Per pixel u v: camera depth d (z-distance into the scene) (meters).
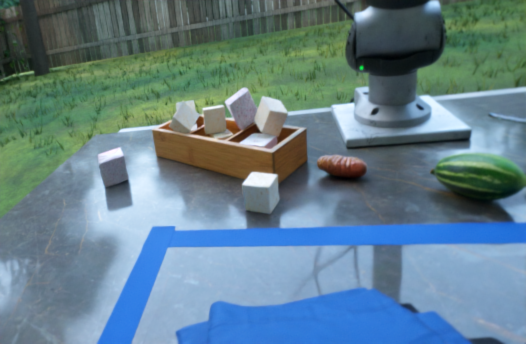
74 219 0.493
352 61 0.556
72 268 0.396
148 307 0.326
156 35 9.119
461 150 0.471
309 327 0.254
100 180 0.592
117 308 0.331
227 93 4.394
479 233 0.333
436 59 0.518
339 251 0.345
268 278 0.331
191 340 0.283
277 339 0.248
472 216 0.355
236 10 8.485
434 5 0.506
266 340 0.249
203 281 0.343
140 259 0.389
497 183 0.349
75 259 0.410
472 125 0.529
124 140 0.749
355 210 0.398
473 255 0.311
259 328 0.262
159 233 0.426
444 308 0.271
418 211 0.377
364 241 0.351
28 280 0.391
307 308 0.281
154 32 9.087
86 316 0.329
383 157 0.492
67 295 0.359
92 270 0.387
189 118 0.580
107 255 0.406
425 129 0.512
